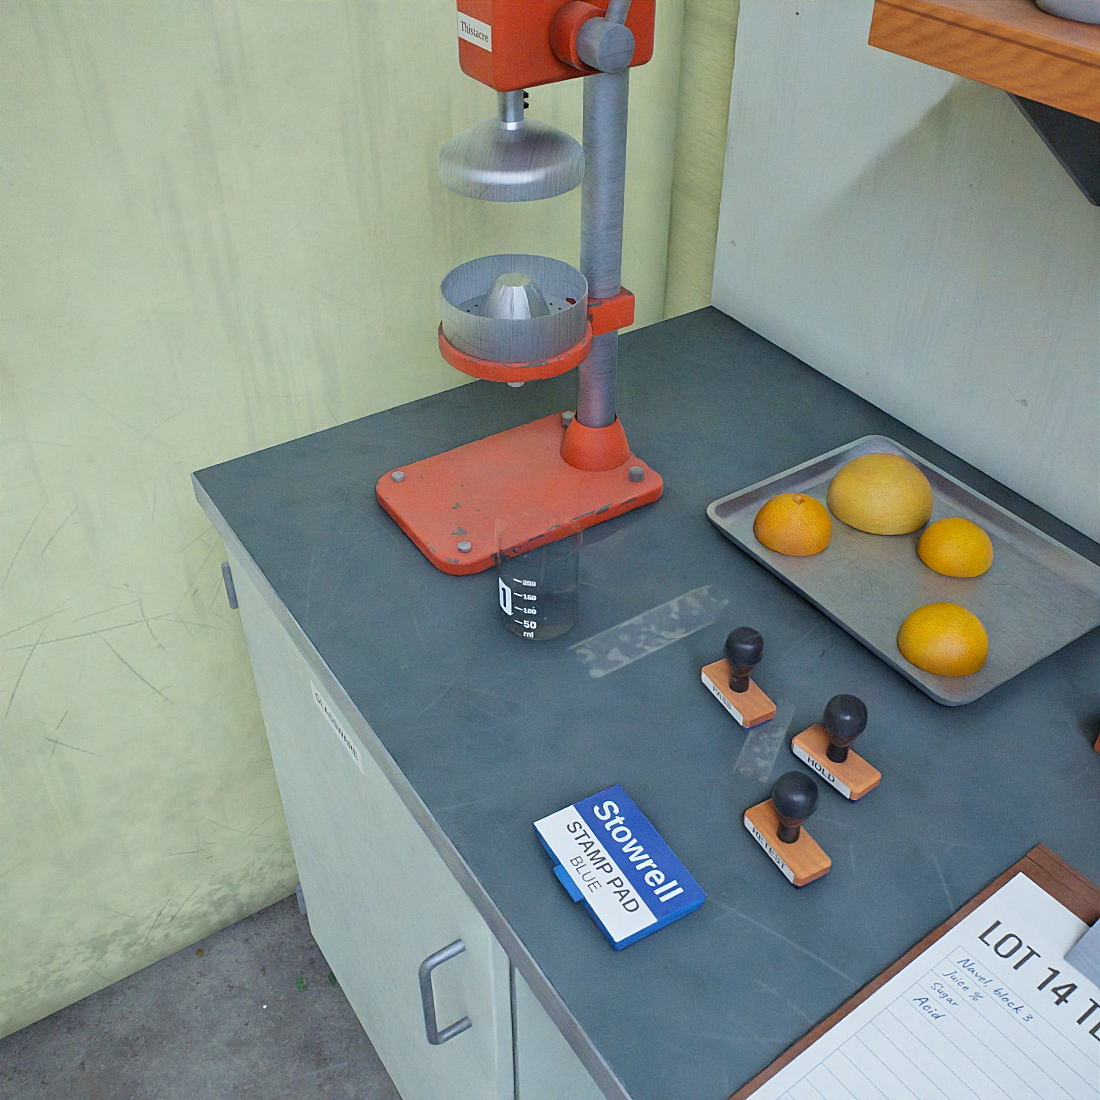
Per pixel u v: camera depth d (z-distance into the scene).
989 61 0.741
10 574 1.268
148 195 1.131
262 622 1.191
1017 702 0.931
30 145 1.049
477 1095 1.093
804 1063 0.695
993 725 0.912
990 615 1.008
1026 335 1.078
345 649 0.980
